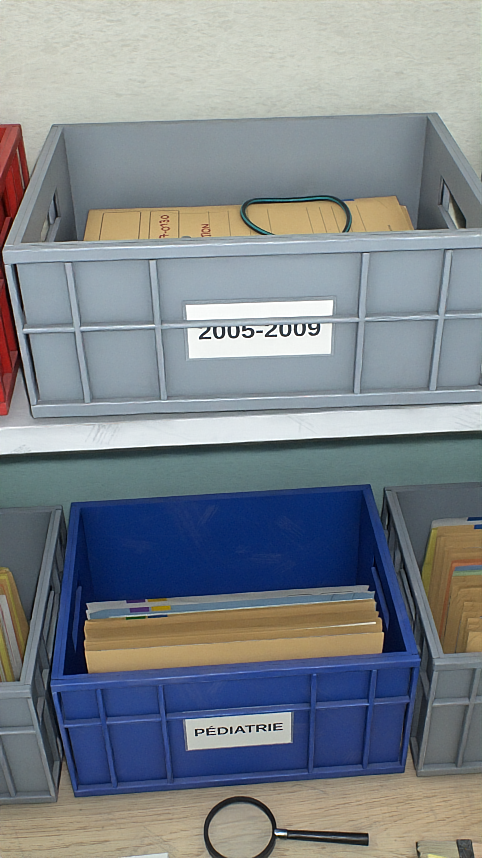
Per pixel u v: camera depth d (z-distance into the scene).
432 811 1.100
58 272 0.738
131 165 0.974
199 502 1.227
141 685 0.997
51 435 0.827
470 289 0.760
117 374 0.797
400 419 0.838
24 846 1.075
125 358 0.788
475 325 0.780
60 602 1.084
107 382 0.802
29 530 1.231
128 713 1.036
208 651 0.994
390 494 1.227
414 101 0.979
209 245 0.720
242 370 0.799
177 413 0.832
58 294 0.750
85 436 0.829
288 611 1.024
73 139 0.956
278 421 0.832
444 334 0.784
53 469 1.242
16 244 0.726
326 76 0.959
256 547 1.283
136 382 0.803
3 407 0.811
